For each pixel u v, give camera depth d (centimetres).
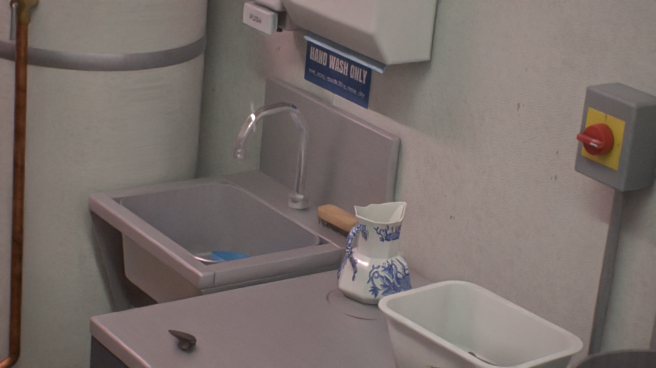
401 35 246.6
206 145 316.7
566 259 232.7
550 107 231.4
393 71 261.9
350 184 272.7
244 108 302.8
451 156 252.1
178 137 292.0
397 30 245.8
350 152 271.5
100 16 272.8
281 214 276.1
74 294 290.6
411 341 219.6
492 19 239.6
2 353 297.5
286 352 227.9
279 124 289.1
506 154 240.9
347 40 253.7
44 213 285.0
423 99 256.2
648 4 212.8
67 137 279.8
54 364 295.4
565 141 229.6
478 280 250.4
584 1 222.8
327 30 257.6
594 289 228.6
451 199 253.5
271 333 233.7
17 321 289.2
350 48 255.2
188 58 287.9
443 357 214.6
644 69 214.9
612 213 220.4
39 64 275.3
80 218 285.5
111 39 274.9
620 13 217.3
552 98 230.8
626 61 217.5
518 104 237.1
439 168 255.0
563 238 232.7
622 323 224.7
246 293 247.0
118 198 276.8
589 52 223.2
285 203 280.8
